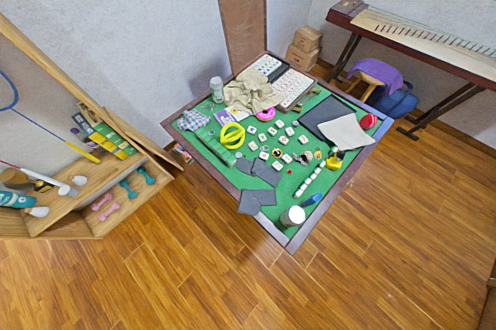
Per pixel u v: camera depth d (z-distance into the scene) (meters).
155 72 1.065
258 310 1.118
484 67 1.114
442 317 1.092
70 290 1.176
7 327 1.096
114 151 0.955
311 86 0.877
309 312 1.111
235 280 1.190
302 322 1.090
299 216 0.521
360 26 1.364
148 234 1.325
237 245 1.285
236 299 1.144
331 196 0.655
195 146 0.773
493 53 1.118
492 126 1.447
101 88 0.911
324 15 1.774
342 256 1.246
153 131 1.361
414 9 1.333
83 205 1.310
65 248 1.289
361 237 1.298
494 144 1.509
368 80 1.402
